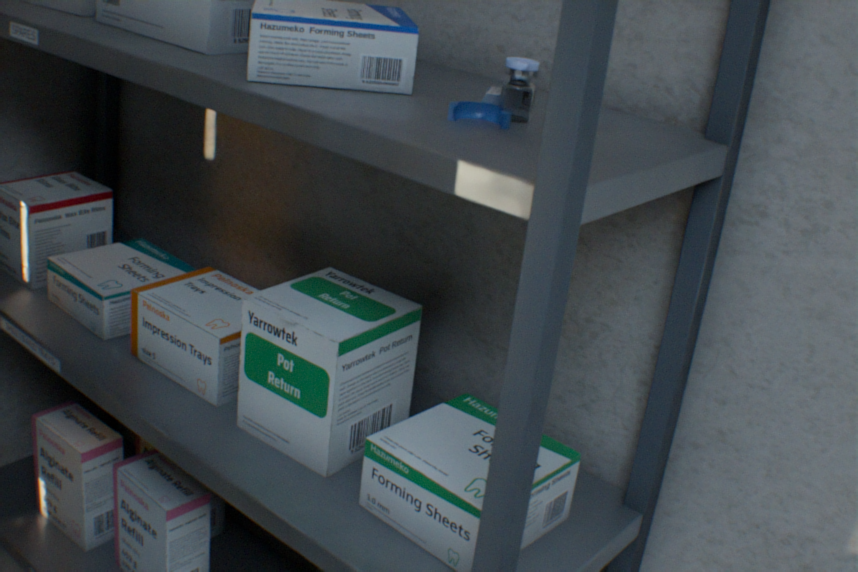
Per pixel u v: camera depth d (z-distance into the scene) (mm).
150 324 1064
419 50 1033
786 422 838
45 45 972
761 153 810
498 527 681
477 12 975
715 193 816
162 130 1365
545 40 929
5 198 1229
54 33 956
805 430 828
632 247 909
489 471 677
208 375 1014
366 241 1137
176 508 1172
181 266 1220
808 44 766
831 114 765
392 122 722
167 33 943
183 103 1321
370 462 863
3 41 1310
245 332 949
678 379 873
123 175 1453
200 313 1039
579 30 566
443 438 876
